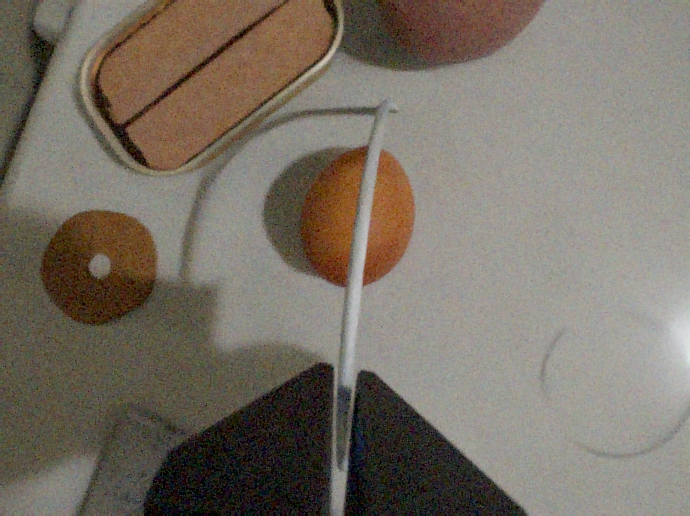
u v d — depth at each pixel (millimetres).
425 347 240
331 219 201
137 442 243
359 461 105
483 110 238
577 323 234
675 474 230
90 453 254
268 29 226
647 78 231
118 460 243
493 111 237
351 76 243
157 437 242
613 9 233
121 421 253
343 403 132
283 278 246
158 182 251
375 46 242
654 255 231
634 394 232
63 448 255
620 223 232
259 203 247
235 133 224
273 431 101
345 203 200
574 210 234
